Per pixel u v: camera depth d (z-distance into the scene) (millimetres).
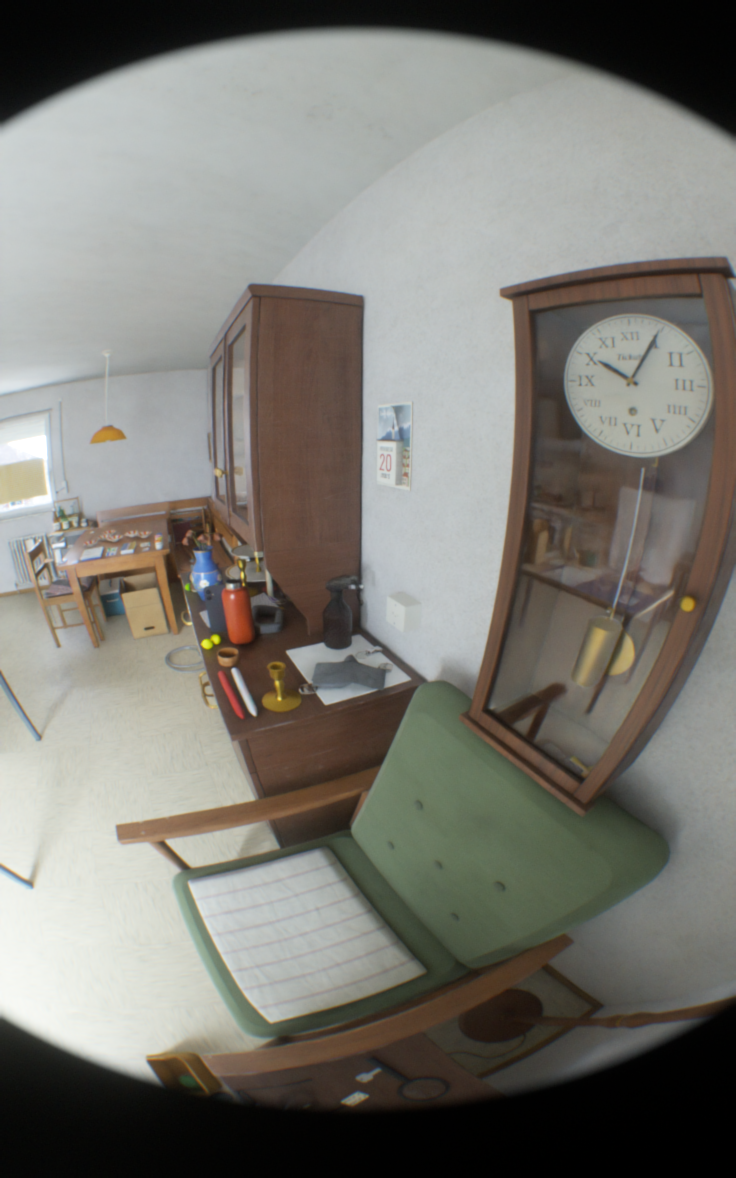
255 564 1665
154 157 312
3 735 1365
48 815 992
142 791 1279
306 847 790
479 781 536
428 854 593
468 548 709
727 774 276
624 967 264
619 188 185
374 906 604
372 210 637
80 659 2225
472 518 683
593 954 363
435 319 619
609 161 154
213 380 1291
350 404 907
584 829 363
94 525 3424
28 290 803
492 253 438
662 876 314
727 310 137
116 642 2495
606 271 207
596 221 257
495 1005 359
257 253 1045
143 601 2497
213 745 1635
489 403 578
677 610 261
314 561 1029
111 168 296
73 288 956
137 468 3478
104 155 230
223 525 3131
